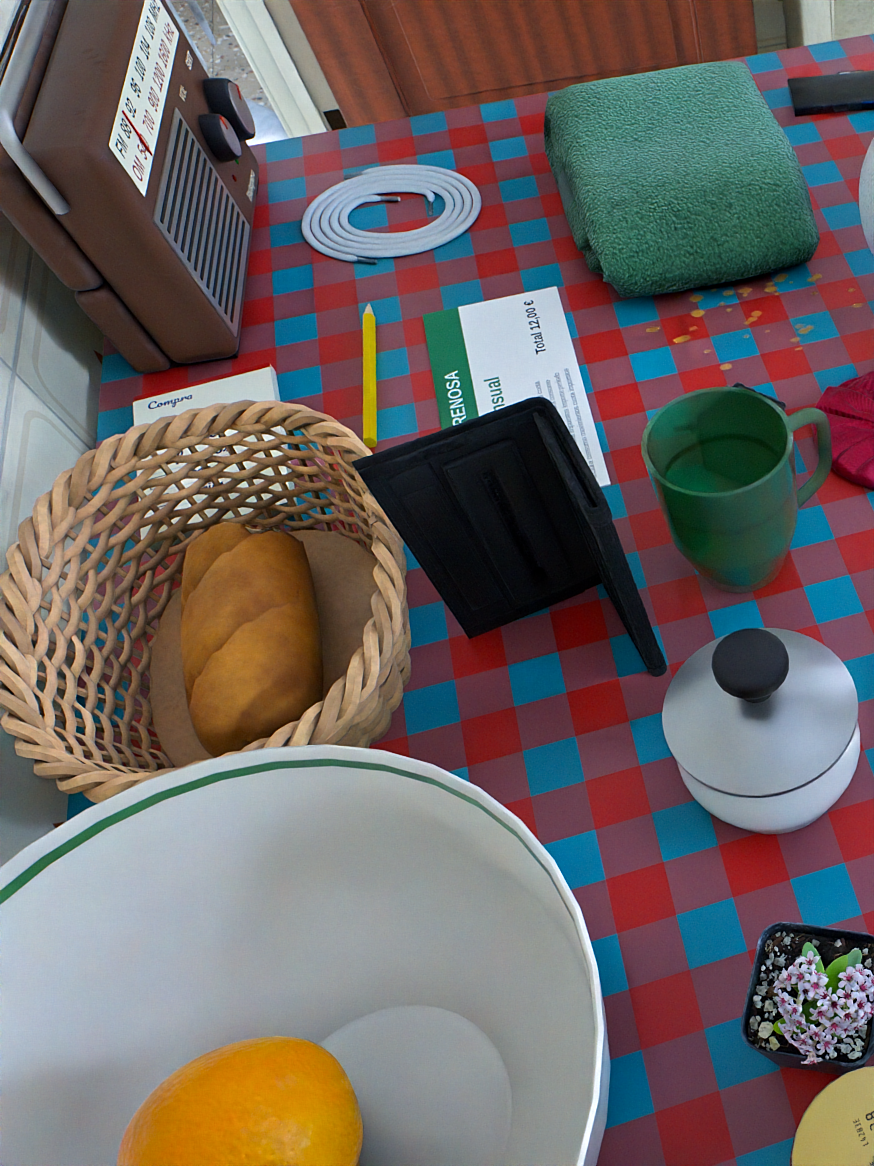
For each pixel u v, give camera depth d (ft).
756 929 1.444
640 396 1.993
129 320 1.911
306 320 2.113
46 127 1.682
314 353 2.061
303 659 1.539
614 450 1.919
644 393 1.997
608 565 1.394
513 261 2.207
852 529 1.817
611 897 1.469
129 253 1.801
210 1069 0.972
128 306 1.891
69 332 2.028
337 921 1.336
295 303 2.140
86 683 1.533
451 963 1.353
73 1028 1.173
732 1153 1.294
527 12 5.197
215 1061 0.983
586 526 1.372
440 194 2.318
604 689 1.649
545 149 2.374
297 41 5.109
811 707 1.325
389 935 1.350
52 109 1.709
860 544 1.800
